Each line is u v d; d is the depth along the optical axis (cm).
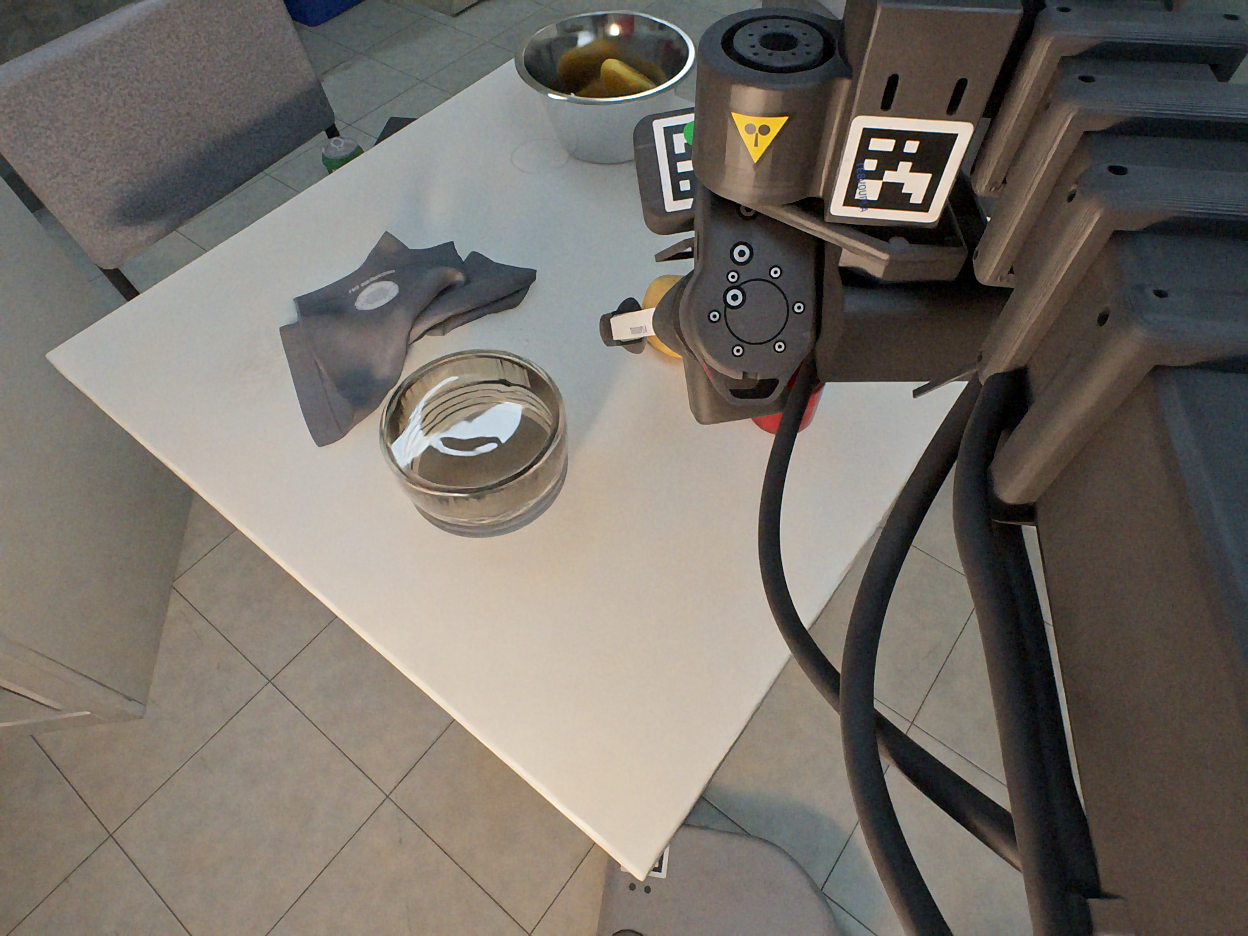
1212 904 8.7
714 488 59.2
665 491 59.2
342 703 124.2
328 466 61.4
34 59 87.0
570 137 81.1
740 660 51.3
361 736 121.0
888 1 16.4
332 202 81.2
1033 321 15.2
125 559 124.0
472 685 50.8
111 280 104.2
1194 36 16.5
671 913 92.4
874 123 18.6
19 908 108.5
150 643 127.8
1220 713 9.0
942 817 112.2
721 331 24.0
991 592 14.1
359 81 235.2
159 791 117.1
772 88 18.8
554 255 75.4
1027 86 17.9
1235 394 10.8
